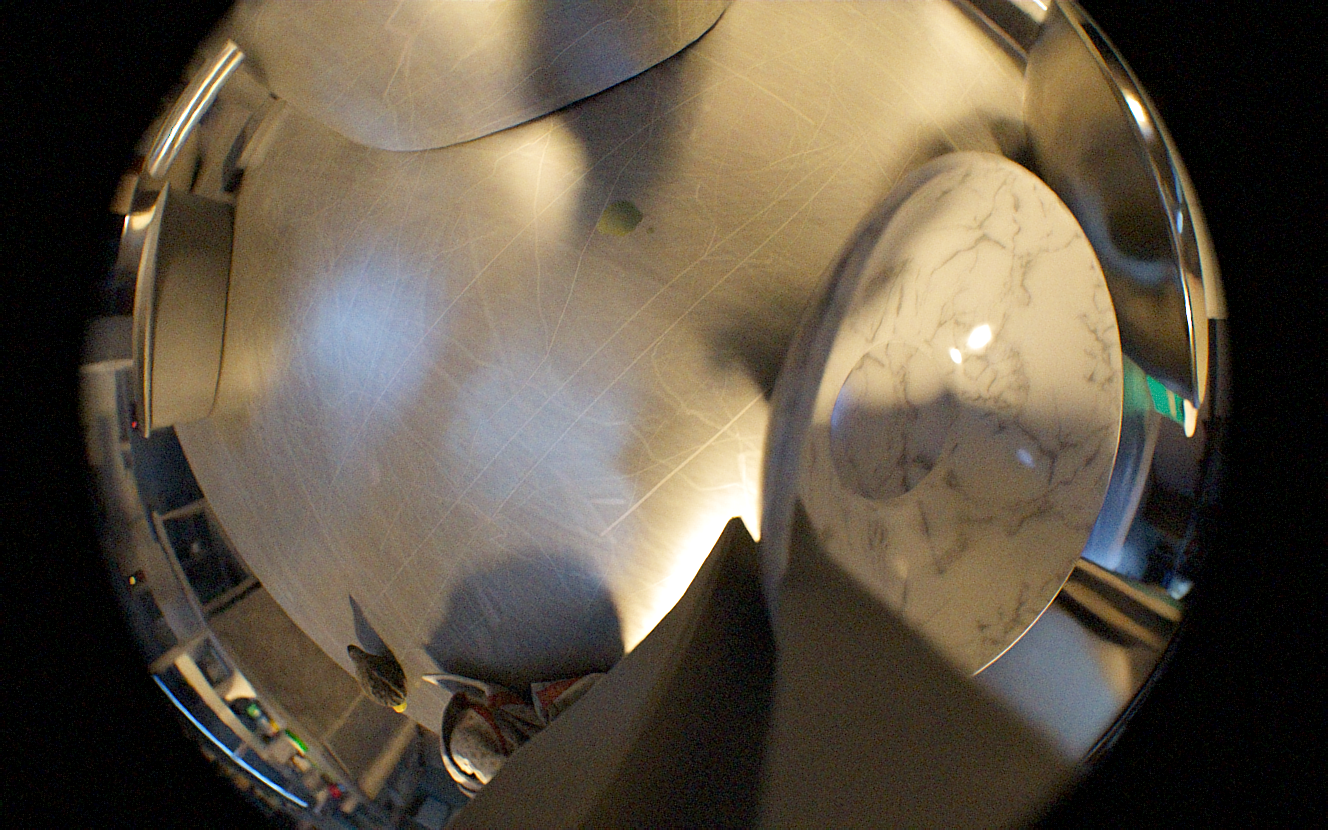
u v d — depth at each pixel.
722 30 0.086
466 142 0.097
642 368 0.105
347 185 0.099
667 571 0.113
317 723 0.373
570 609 0.117
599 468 0.109
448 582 0.118
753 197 0.097
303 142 0.094
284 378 0.111
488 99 0.073
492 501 0.112
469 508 0.113
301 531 0.123
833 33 0.083
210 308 0.093
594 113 0.094
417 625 0.124
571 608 0.117
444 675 0.116
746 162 0.095
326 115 0.054
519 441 0.109
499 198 0.099
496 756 0.073
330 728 0.394
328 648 0.139
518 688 0.126
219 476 0.128
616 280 0.102
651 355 0.104
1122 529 0.105
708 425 0.106
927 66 0.081
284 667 0.447
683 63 0.090
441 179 0.099
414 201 0.100
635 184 0.098
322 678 0.539
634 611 0.116
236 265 0.105
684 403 0.106
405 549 0.118
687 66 0.090
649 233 0.099
